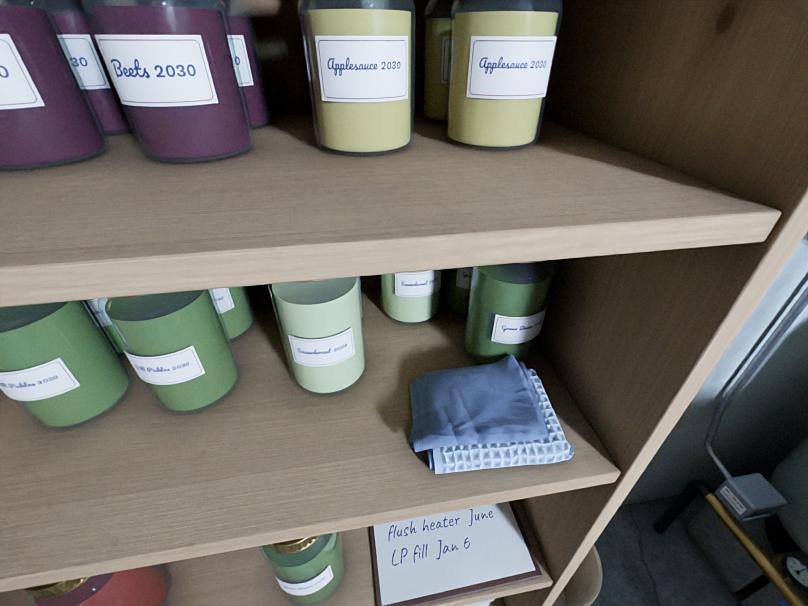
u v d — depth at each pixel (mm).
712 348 252
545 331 467
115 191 220
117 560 289
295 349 380
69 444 370
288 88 425
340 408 407
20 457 358
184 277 162
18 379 335
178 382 369
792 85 190
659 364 292
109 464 353
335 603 489
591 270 365
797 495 926
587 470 349
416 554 532
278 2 380
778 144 199
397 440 375
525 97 275
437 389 397
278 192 219
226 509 320
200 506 322
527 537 554
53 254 157
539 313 403
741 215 196
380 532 555
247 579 510
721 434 1134
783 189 198
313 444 371
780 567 907
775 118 199
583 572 1019
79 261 152
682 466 1220
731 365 924
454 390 391
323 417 397
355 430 384
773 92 199
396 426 388
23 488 334
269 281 171
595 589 915
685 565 1174
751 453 1253
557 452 345
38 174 246
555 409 407
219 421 392
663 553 1201
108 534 303
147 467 350
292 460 357
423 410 383
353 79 250
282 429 385
